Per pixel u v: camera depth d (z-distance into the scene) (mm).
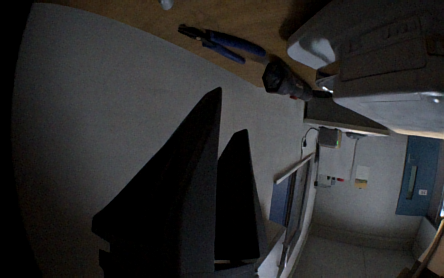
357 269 2052
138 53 186
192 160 53
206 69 325
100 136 145
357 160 2929
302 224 2104
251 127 521
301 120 1146
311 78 303
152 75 216
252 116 520
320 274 2105
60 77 72
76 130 107
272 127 675
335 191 3133
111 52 144
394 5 57
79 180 109
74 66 92
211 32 173
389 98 79
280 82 239
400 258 1902
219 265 64
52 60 52
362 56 94
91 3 71
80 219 100
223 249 88
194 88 303
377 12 71
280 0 114
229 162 113
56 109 72
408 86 59
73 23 72
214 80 351
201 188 51
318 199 3312
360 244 2715
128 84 180
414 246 1871
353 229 2847
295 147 1064
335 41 120
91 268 93
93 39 112
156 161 74
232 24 160
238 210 96
